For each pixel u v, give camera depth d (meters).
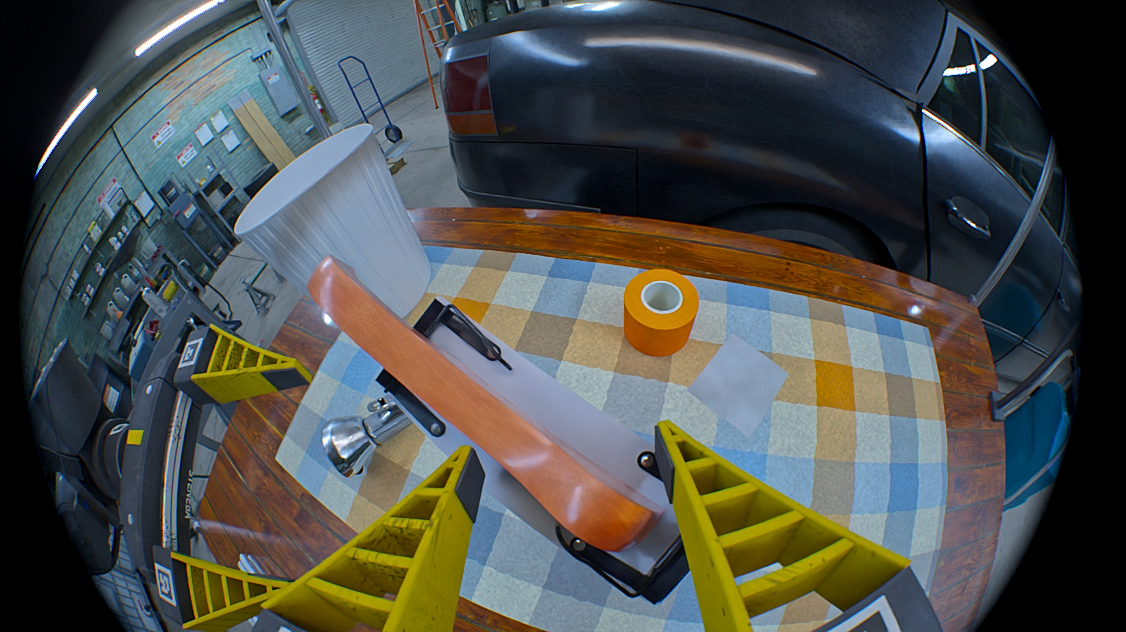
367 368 0.466
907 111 0.268
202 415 0.710
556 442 0.098
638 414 0.359
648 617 0.223
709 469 0.072
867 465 0.246
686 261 0.487
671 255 0.500
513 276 0.523
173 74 1.197
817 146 0.415
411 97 4.934
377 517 0.328
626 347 0.417
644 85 0.494
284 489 0.360
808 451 0.284
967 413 0.199
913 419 0.247
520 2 6.261
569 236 0.565
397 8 4.217
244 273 2.379
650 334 0.364
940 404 0.235
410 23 4.720
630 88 0.508
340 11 3.181
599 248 0.535
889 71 0.257
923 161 0.298
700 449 0.078
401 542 0.070
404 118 3.937
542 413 0.116
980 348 0.233
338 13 3.180
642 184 0.657
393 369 0.105
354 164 0.324
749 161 0.506
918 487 0.190
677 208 0.667
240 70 2.231
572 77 0.536
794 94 0.380
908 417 0.252
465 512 0.084
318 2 2.689
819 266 0.433
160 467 0.065
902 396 0.272
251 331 1.781
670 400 0.363
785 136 0.436
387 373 0.129
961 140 0.203
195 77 1.583
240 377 0.108
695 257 0.489
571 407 0.114
